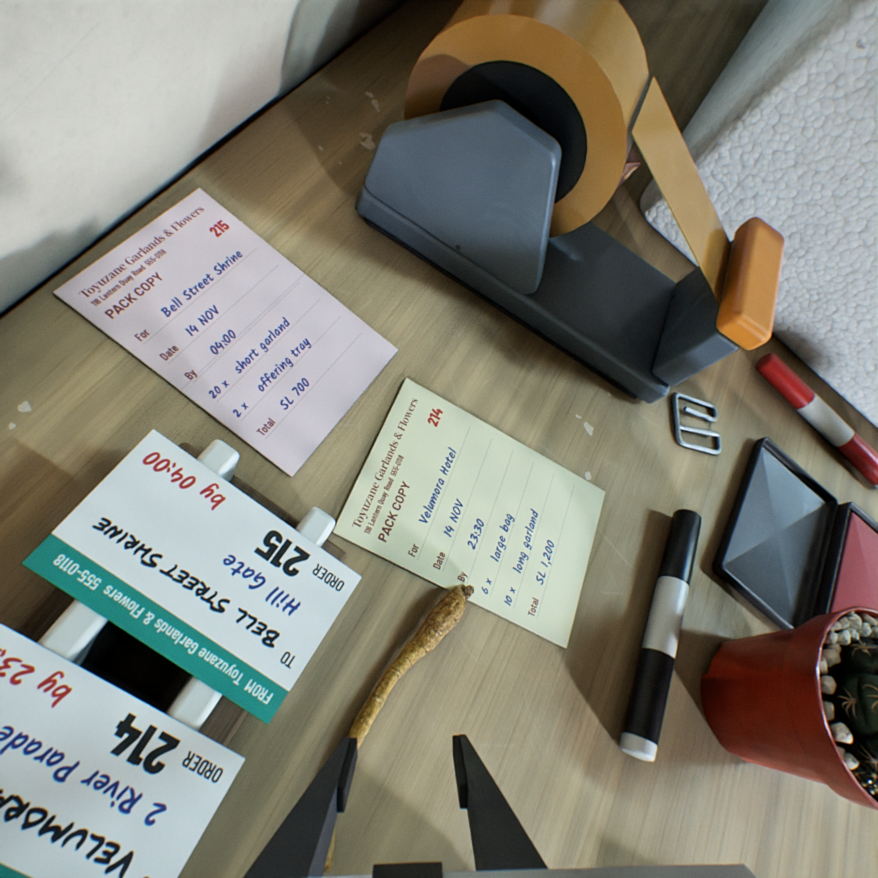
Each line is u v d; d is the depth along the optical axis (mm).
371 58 393
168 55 246
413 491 296
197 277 290
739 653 312
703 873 74
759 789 318
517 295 344
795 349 456
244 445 274
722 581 357
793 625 363
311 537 229
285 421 283
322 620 220
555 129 277
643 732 286
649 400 372
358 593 271
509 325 360
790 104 347
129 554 203
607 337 358
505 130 264
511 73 264
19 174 216
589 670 303
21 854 168
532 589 303
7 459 235
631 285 382
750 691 293
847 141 346
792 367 457
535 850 117
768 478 399
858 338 425
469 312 351
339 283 323
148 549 205
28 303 258
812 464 427
